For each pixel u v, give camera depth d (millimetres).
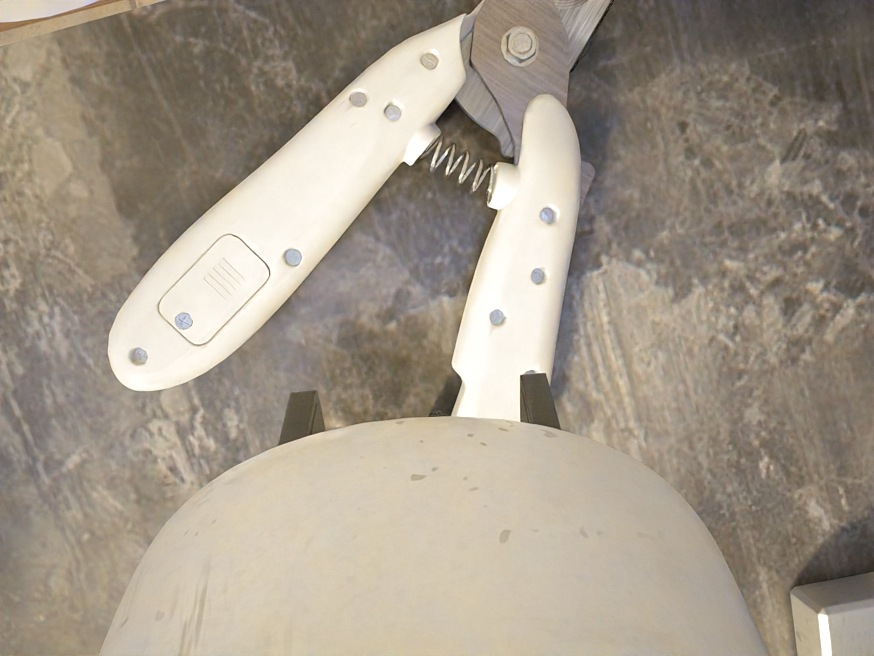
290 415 111
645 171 190
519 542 67
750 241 193
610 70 187
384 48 183
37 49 178
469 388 174
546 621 60
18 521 188
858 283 196
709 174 191
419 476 74
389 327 190
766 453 199
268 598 64
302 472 78
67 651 192
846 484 201
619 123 189
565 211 172
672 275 193
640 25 187
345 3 182
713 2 187
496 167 178
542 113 170
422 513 70
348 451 80
